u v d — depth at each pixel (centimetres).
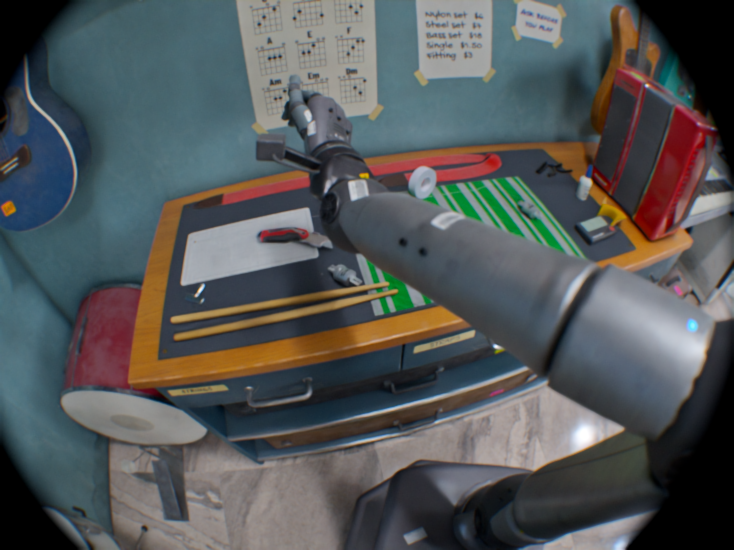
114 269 100.8
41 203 55.8
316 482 108.2
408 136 91.7
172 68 63.3
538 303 16.6
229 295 64.0
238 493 104.8
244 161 87.0
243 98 74.3
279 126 82.0
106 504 91.0
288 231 71.2
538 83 83.4
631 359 11.6
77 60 51.3
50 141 48.0
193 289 65.5
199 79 67.5
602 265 62.9
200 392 58.8
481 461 108.1
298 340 57.3
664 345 10.5
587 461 20.1
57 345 99.7
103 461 103.8
